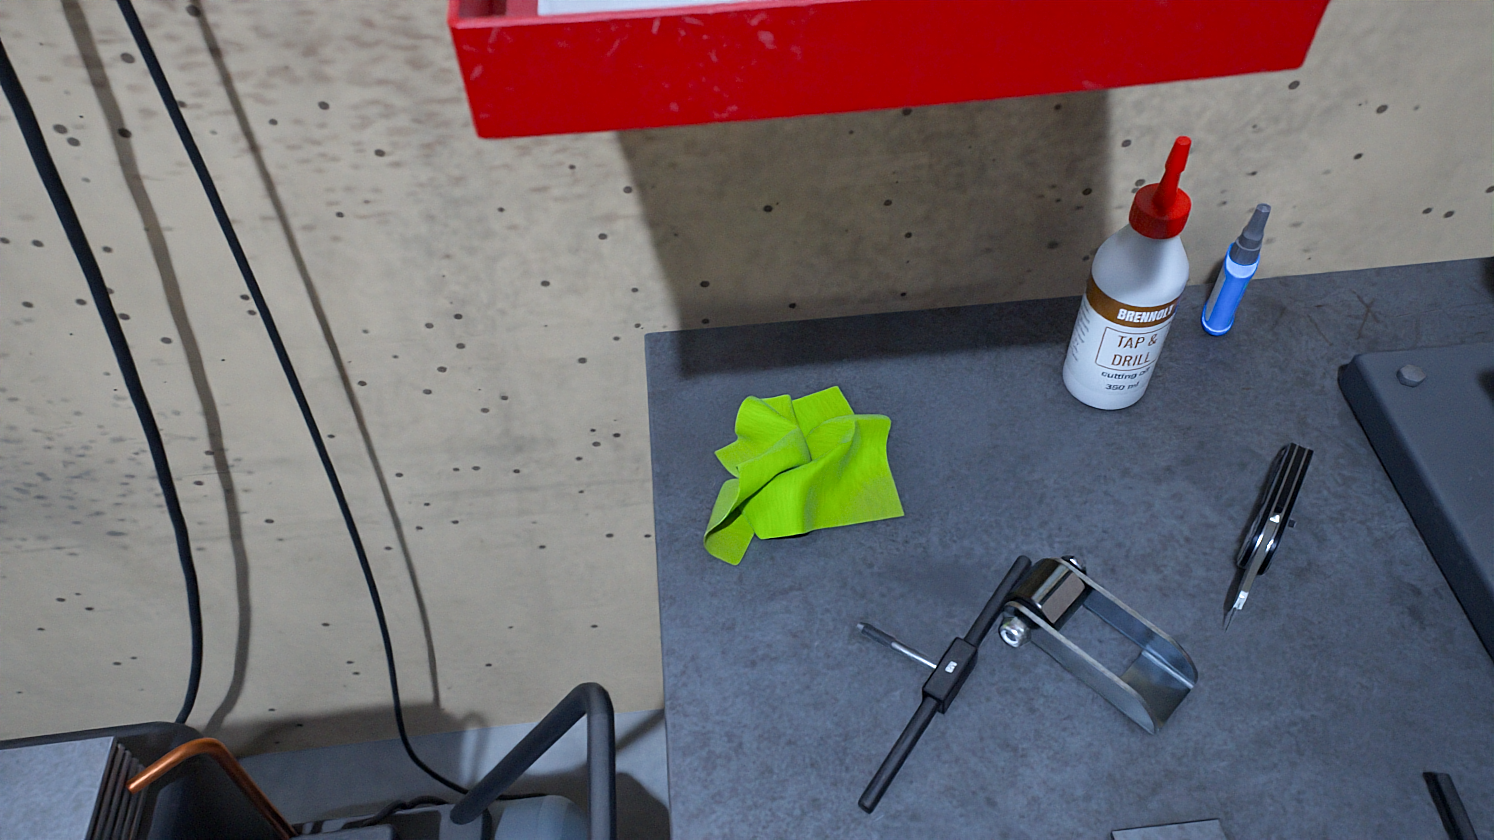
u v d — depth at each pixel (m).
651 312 0.976
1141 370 0.855
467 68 0.441
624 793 1.460
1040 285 0.996
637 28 0.435
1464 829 0.685
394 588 1.253
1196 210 0.948
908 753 0.715
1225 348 0.924
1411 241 1.000
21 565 1.158
